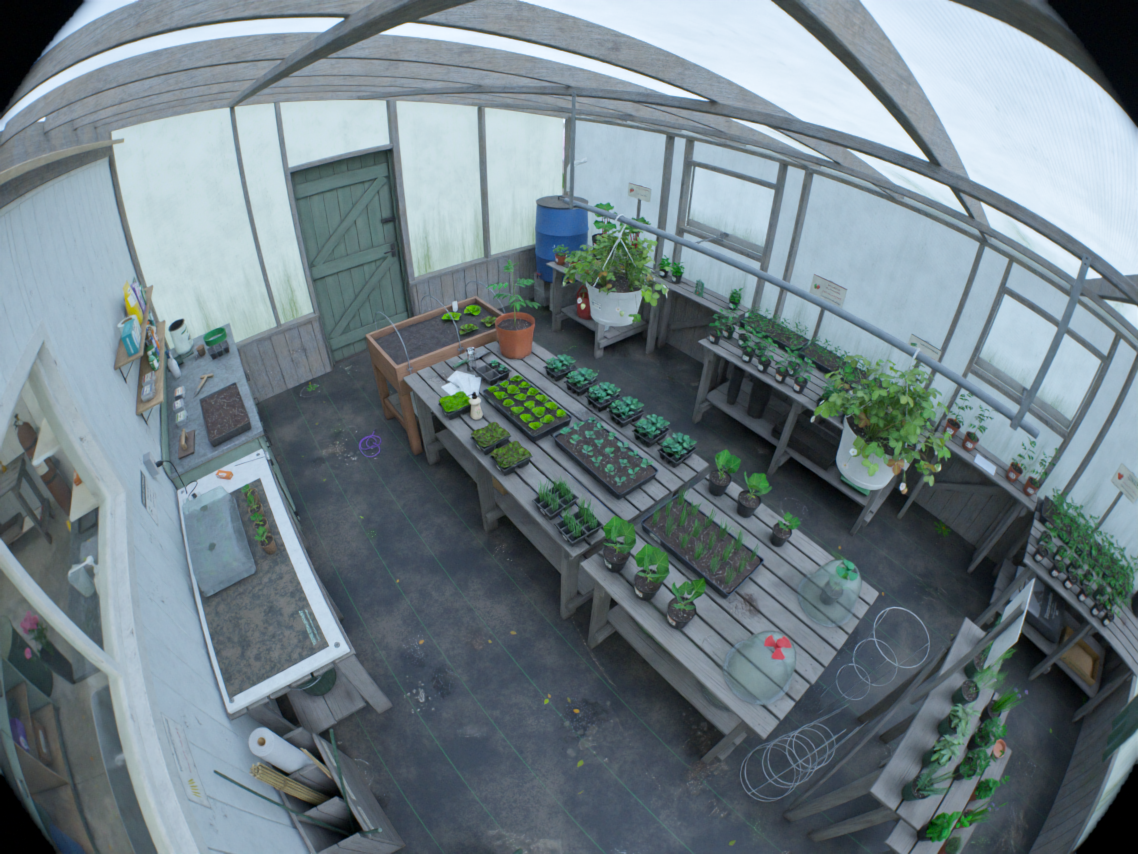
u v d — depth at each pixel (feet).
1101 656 6.125
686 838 5.990
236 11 1.535
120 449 5.356
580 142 15.872
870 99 2.815
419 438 12.101
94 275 5.727
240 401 8.875
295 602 6.103
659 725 7.504
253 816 3.642
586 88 5.328
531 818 6.291
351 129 11.506
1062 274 4.125
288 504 9.778
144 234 9.152
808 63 2.547
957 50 1.177
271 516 7.218
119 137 7.119
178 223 9.714
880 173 7.490
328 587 9.318
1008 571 8.558
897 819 4.139
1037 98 1.044
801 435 12.093
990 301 8.019
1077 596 5.883
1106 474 6.476
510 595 9.441
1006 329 7.985
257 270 12.067
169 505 6.919
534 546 10.349
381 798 6.326
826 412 4.383
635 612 6.542
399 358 11.198
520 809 6.398
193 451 7.895
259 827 3.575
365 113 11.462
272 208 11.375
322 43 2.384
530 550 10.269
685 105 4.439
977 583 9.205
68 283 4.371
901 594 9.218
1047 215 3.046
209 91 5.586
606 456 8.630
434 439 11.701
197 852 2.174
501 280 17.719
